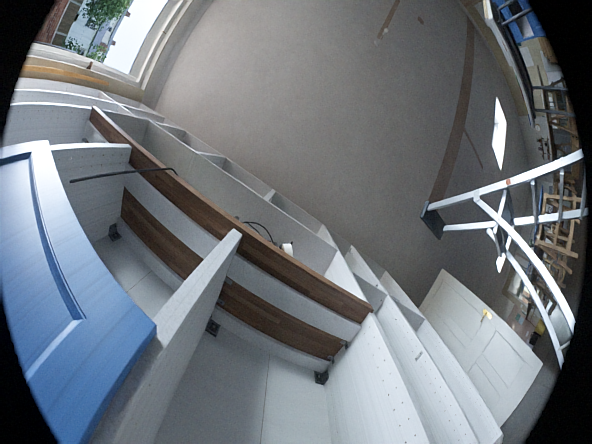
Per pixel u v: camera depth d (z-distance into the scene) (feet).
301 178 6.525
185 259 1.854
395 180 6.490
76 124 1.082
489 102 5.042
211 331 1.810
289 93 5.858
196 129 6.084
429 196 6.598
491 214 1.534
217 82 5.694
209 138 6.180
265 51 5.453
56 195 0.295
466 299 4.072
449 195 6.560
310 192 6.631
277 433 1.141
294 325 2.025
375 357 1.511
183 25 4.483
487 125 5.469
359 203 6.705
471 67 4.707
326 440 1.215
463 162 6.156
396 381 1.099
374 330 1.751
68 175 0.638
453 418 0.726
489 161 5.980
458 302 4.430
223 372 1.470
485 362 2.060
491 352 2.018
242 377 1.549
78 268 0.305
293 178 6.526
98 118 1.395
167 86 5.576
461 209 6.700
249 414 1.209
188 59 5.357
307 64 5.588
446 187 6.482
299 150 6.313
